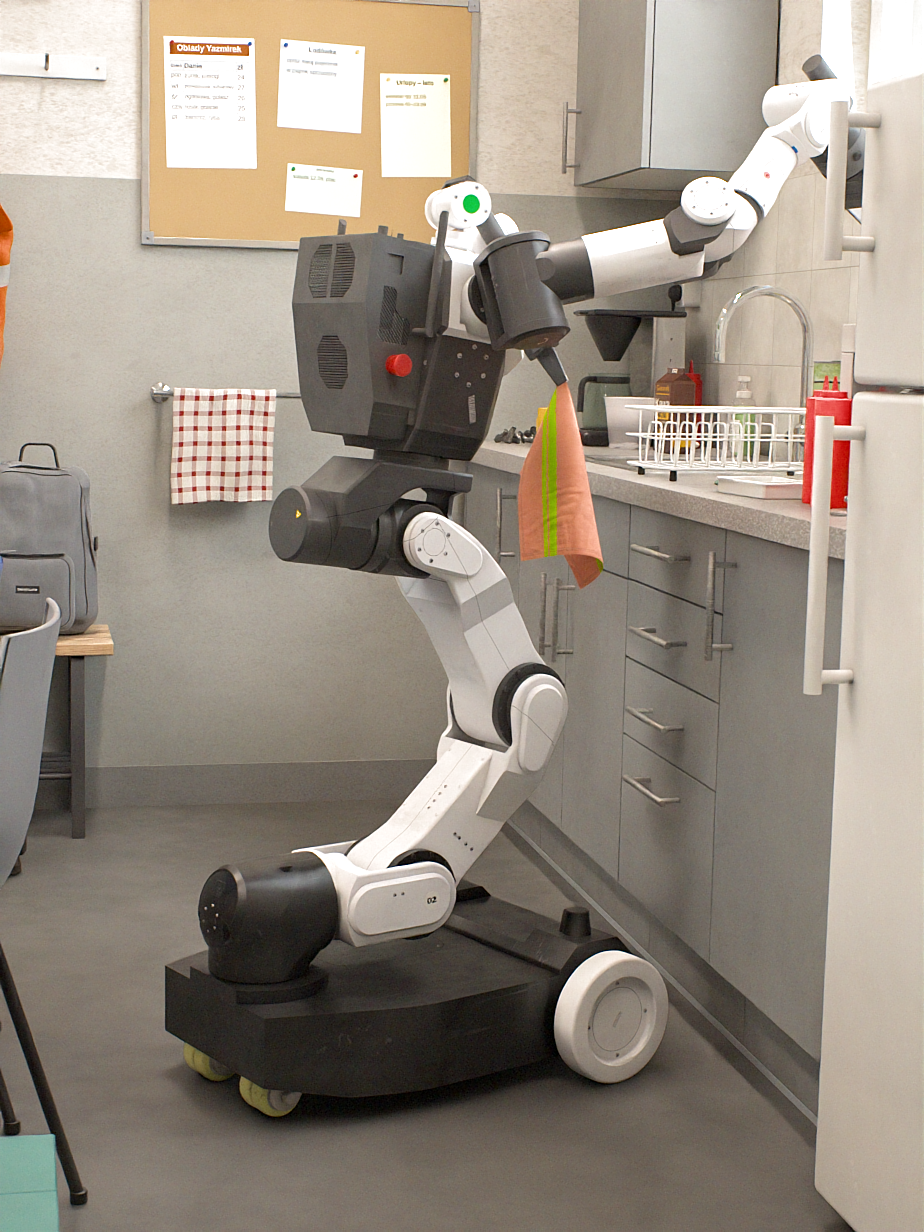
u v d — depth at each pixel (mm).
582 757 3822
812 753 2706
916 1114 2246
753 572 2918
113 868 4194
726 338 4592
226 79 4567
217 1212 2535
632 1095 2968
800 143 2829
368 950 3100
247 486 4648
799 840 2754
